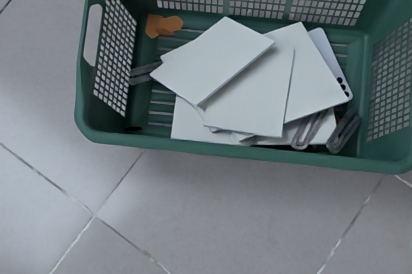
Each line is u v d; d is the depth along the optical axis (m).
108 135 1.124
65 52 1.403
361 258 1.312
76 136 1.367
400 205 1.331
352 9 1.414
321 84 1.294
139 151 1.359
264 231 1.324
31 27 1.415
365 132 1.341
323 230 1.323
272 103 1.267
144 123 1.367
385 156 1.222
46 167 1.355
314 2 1.418
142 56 1.392
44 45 1.407
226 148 1.118
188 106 1.308
